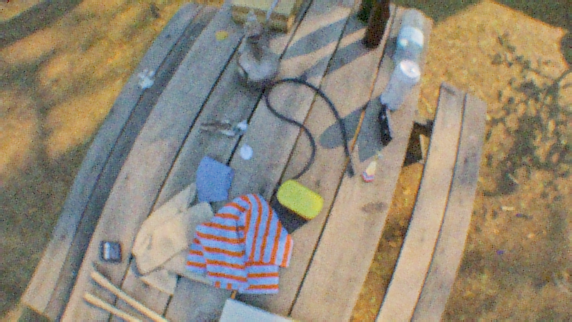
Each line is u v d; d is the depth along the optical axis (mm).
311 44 900
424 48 908
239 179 773
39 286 936
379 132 815
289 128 815
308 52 890
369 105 839
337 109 834
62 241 995
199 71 869
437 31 1856
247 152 793
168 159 787
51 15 1937
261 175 777
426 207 1056
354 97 846
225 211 716
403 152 799
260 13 853
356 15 942
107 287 680
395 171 783
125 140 1124
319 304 685
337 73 869
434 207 1056
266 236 714
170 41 1269
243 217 686
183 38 1272
